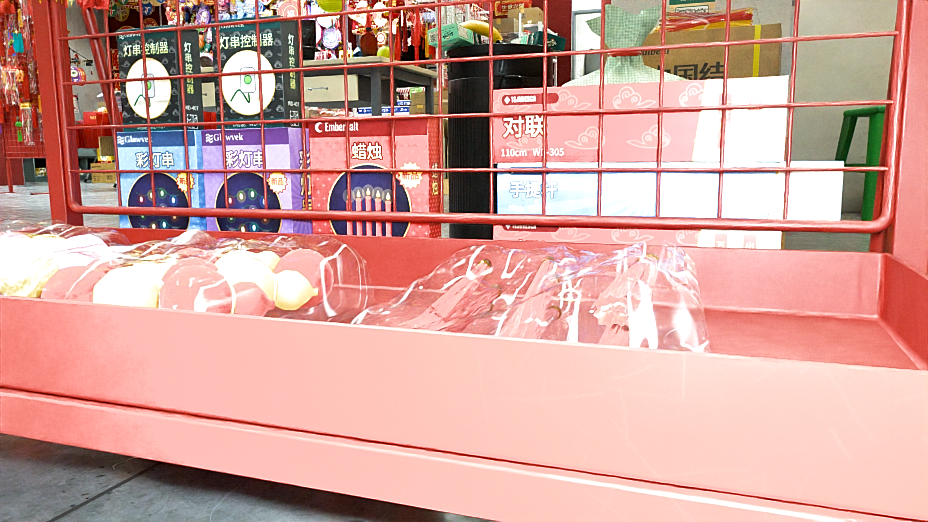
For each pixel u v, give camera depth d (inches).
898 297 19.46
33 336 15.34
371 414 12.60
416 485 12.29
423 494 12.27
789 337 19.49
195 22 369.13
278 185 30.68
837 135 128.15
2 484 22.41
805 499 10.23
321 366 12.84
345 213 27.92
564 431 11.37
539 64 75.40
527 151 26.60
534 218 25.24
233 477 22.76
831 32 126.29
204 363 13.78
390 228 29.67
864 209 111.12
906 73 20.64
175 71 32.23
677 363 10.60
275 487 22.04
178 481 22.51
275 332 13.09
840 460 9.99
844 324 20.95
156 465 23.72
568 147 25.99
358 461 12.65
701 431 10.61
